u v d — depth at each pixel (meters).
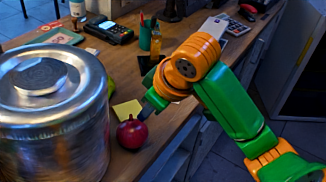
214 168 1.714
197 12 1.306
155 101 0.429
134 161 0.661
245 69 1.444
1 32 2.627
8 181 0.544
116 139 0.705
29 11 2.983
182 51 0.341
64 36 1.031
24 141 0.419
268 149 0.384
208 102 0.380
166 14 1.218
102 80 0.487
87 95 0.451
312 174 0.199
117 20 1.175
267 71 2.155
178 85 0.392
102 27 1.047
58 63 0.498
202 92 0.374
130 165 0.652
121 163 0.654
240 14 1.334
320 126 2.079
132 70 0.926
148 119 0.767
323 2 1.676
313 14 1.615
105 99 0.494
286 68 1.878
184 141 1.285
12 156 0.449
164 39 1.094
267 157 0.379
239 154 1.813
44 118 0.408
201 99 0.387
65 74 0.477
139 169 0.646
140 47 1.025
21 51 0.524
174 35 1.125
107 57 0.968
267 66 2.160
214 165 1.730
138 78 0.897
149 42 0.994
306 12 1.685
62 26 1.092
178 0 0.963
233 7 1.388
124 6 1.197
